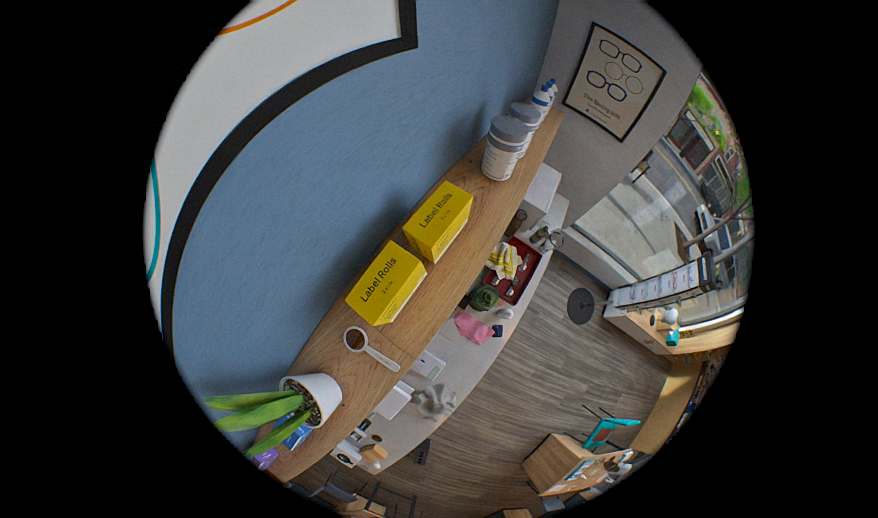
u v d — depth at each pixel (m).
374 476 0.619
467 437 1.077
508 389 1.341
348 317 0.328
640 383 1.025
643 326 1.102
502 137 0.354
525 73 0.524
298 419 0.115
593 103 0.623
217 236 0.079
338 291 0.340
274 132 0.099
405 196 0.386
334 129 0.159
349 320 0.325
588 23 0.259
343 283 0.344
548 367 1.418
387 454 0.455
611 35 0.231
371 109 0.183
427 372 0.696
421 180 0.405
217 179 0.057
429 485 0.621
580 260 1.736
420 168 0.372
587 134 0.803
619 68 0.356
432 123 0.308
